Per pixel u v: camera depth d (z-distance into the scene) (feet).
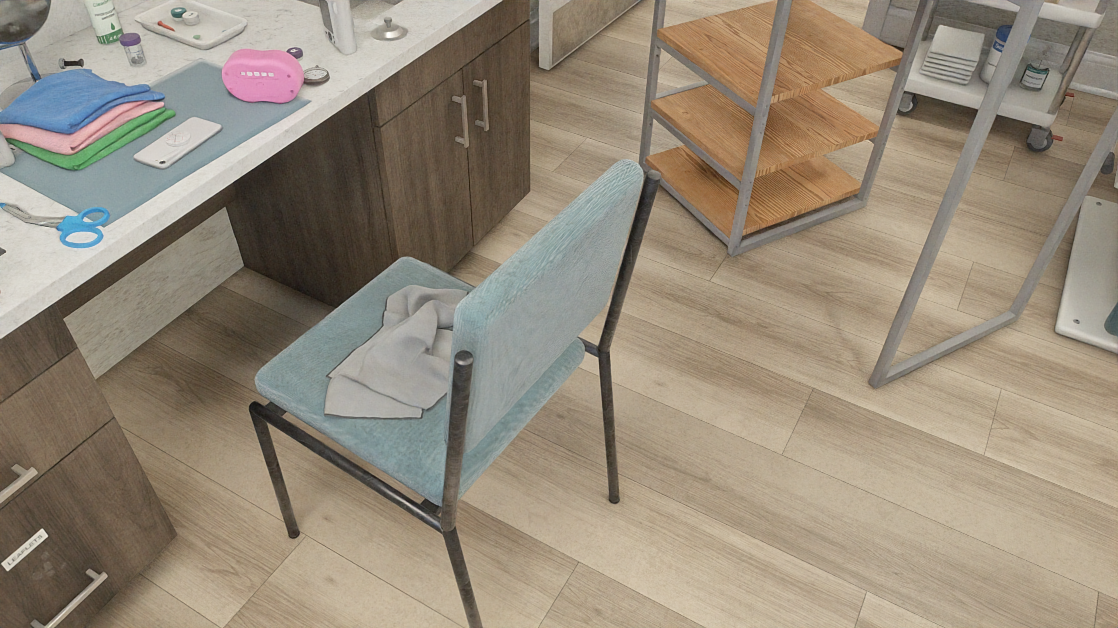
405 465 4.250
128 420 6.321
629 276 4.490
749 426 6.361
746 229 7.746
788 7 6.183
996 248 7.925
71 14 5.333
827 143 7.637
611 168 3.844
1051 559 5.593
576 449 6.186
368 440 4.352
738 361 6.840
